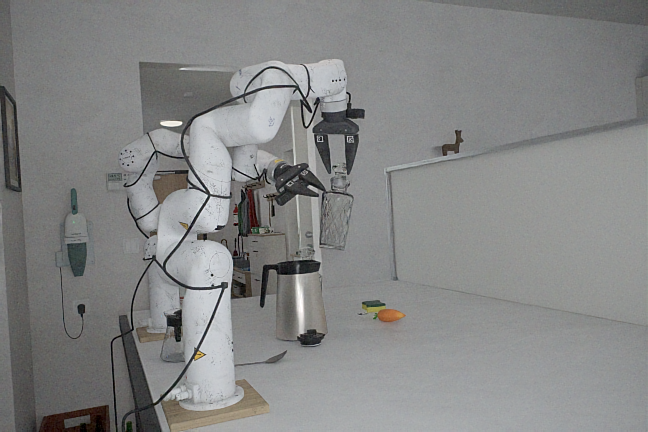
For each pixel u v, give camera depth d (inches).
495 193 79.80
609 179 61.93
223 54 122.35
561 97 160.92
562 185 68.23
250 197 304.65
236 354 57.41
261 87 42.22
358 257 134.30
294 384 46.17
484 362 49.15
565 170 67.66
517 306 73.98
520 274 76.00
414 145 141.12
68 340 109.14
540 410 37.25
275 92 43.10
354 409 39.55
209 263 39.70
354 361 52.04
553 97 159.72
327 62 55.68
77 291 109.94
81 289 110.23
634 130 58.71
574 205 66.69
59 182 109.07
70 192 109.80
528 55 156.39
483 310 72.67
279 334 62.61
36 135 107.66
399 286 99.24
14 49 106.48
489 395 40.72
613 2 152.41
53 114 108.90
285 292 62.18
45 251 107.87
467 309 74.02
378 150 137.03
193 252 40.08
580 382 42.35
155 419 40.30
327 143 60.42
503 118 152.47
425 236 97.64
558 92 160.51
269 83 42.91
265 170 67.19
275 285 260.17
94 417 108.83
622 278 61.12
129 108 114.44
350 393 43.05
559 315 66.76
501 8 151.75
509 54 153.73
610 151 61.60
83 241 106.36
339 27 133.54
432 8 144.08
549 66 159.36
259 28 125.70
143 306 114.74
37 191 107.53
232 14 123.32
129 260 113.85
